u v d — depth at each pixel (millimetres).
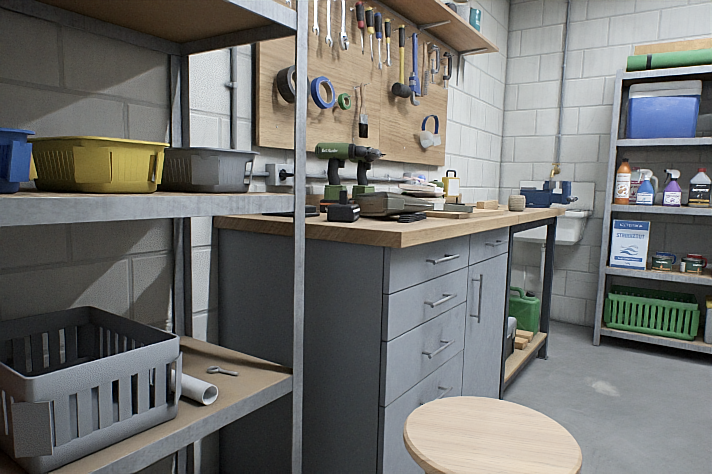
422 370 1377
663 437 1978
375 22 1994
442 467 787
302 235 1126
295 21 1049
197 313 1457
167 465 1413
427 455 819
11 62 1002
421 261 1310
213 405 978
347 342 1252
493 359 1960
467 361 1695
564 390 2412
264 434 1452
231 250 1466
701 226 3131
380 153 1829
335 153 1682
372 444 1234
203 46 1254
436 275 1403
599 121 3406
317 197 1862
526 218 2054
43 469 733
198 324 1463
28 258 1059
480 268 1727
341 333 1260
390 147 2264
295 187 1091
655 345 3155
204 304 1476
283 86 1553
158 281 1336
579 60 3445
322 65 1791
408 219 1364
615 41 3313
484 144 3463
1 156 735
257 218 1377
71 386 753
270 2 982
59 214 679
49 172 819
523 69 3660
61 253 1116
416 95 2312
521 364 2391
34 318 1020
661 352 3021
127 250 1251
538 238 3328
